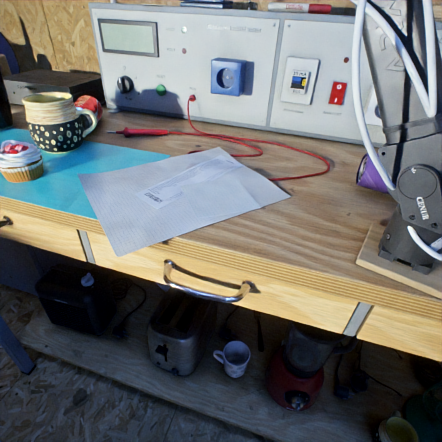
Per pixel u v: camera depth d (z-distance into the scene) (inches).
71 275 37.28
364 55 22.31
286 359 31.40
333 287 13.26
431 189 10.50
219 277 17.33
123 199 17.01
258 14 22.93
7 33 39.08
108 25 26.52
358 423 32.82
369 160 17.33
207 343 39.03
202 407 33.47
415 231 11.90
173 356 33.61
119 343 39.37
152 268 18.80
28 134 24.60
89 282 35.79
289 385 31.26
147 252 18.04
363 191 19.28
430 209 10.80
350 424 32.71
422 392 35.89
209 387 35.31
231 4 29.73
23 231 20.99
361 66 22.77
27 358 40.75
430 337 15.05
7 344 36.96
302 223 16.01
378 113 23.27
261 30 23.42
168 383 35.46
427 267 12.47
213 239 14.55
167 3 31.40
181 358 33.44
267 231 15.28
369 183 17.72
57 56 38.79
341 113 25.10
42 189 17.53
